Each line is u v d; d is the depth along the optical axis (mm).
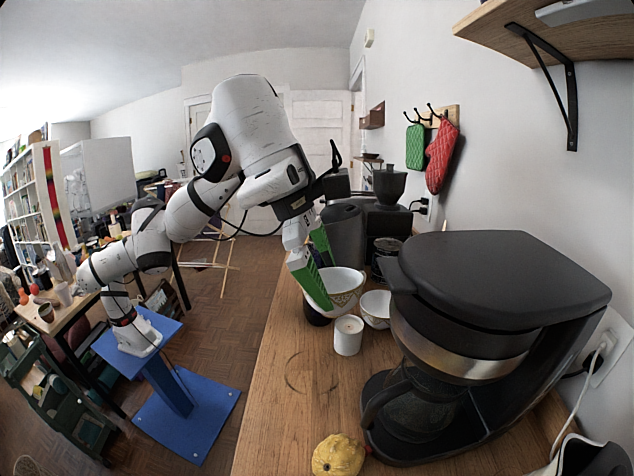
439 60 572
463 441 198
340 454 195
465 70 456
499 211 429
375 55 1320
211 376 1222
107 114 3303
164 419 863
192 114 2721
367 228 689
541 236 303
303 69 2528
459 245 198
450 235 222
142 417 827
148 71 2186
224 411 998
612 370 100
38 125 1837
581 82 138
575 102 166
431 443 209
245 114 246
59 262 721
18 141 937
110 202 2455
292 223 290
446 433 217
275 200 298
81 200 2112
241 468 206
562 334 118
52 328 491
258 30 1824
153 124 3525
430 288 139
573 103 171
